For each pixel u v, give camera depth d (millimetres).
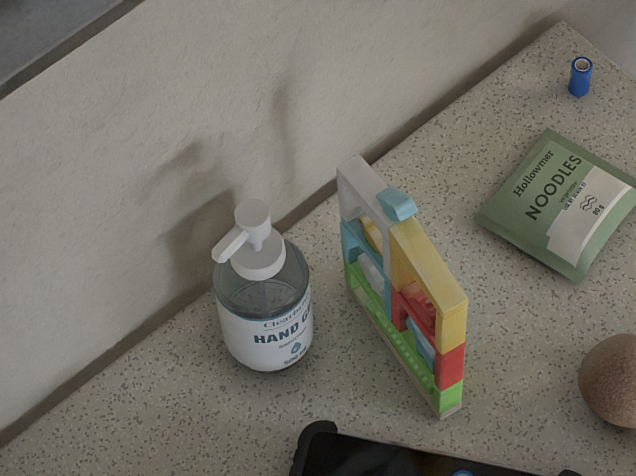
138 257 1281
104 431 1309
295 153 1343
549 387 1312
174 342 1345
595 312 1343
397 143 1462
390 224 1164
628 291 1351
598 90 1450
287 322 1250
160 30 1095
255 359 1293
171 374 1331
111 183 1181
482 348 1331
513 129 1434
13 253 1155
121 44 1076
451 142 1430
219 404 1316
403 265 1196
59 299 1241
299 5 1194
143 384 1327
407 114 1437
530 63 1467
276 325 1246
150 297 1338
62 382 1333
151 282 1322
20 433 1312
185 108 1182
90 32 926
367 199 1181
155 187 1227
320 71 1280
